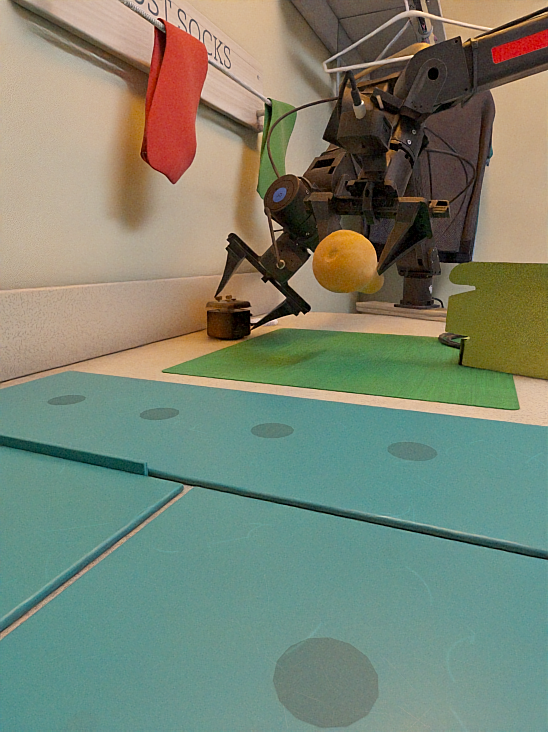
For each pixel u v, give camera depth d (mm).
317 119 1382
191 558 204
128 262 700
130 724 131
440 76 536
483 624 167
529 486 267
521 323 522
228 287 940
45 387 470
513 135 1704
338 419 377
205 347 702
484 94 1385
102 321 634
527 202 1728
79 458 301
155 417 381
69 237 598
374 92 554
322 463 297
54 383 485
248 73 951
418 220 524
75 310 590
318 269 505
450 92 545
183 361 609
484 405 423
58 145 571
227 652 155
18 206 529
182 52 643
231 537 219
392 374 535
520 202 1737
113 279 675
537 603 177
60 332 572
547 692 141
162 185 758
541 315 508
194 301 833
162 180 757
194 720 133
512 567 197
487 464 295
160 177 751
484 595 181
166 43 622
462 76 541
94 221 633
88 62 602
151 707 136
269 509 243
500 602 177
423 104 542
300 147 1280
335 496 256
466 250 1479
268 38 1054
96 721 132
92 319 617
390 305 1091
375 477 278
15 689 142
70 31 569
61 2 540
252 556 205
